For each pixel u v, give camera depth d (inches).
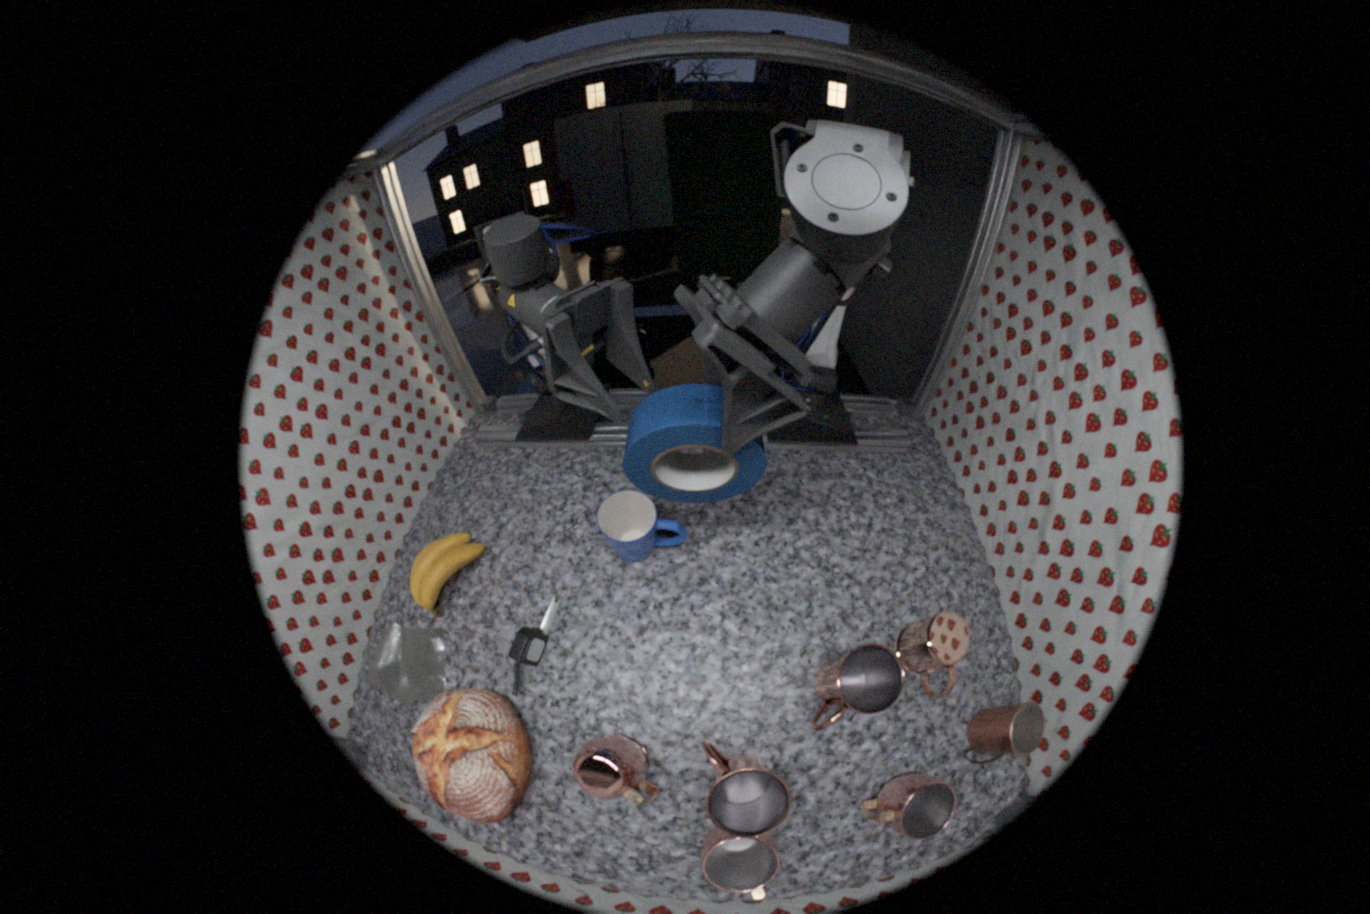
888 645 16.25
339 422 13.66
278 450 8.32
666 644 17.10
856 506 23.11
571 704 14.31
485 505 23.33
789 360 8.13
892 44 23.13
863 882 6.03
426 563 16.13
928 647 13.05
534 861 6.84
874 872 6.39
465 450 27.60
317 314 9.89
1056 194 7.78
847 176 3.82
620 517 20.46
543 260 9.91
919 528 21.54
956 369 23.52
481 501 23.59
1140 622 5.03
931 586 18.45
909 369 59.98
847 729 13.18
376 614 15.65
